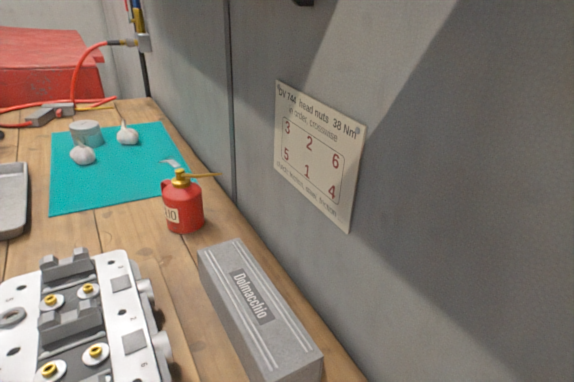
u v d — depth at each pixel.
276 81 0.564
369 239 0.452
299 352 0.463
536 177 0.268
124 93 2.368
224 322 0.554
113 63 2.427
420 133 0.348
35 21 2.169
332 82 0.449
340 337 0.572
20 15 2.136
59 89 1.481
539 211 0.272
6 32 1.858
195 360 0.522
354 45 0.402
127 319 0.473
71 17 2.227
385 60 0.367
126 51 1.874
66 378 0.409
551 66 0.248
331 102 0.459
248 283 0.558
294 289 0.640
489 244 0.312
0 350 0.439
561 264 0.269
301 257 0.631
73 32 2.029
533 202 0.274
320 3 0.438
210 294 0.598
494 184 0.296
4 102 1.427
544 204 0.268
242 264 0.593
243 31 0.638
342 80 0.431
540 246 0.277
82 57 1.258
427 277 0.382
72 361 0.425
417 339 0.417
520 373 0.318
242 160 0.782
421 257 0.382
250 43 0.624
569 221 0.258
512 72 0.267
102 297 0.502
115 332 0.457
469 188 0.316
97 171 0.961
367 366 0.522
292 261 0.668
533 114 0.261
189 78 0.996
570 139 0.247
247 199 0.808
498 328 0.324
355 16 0.391
